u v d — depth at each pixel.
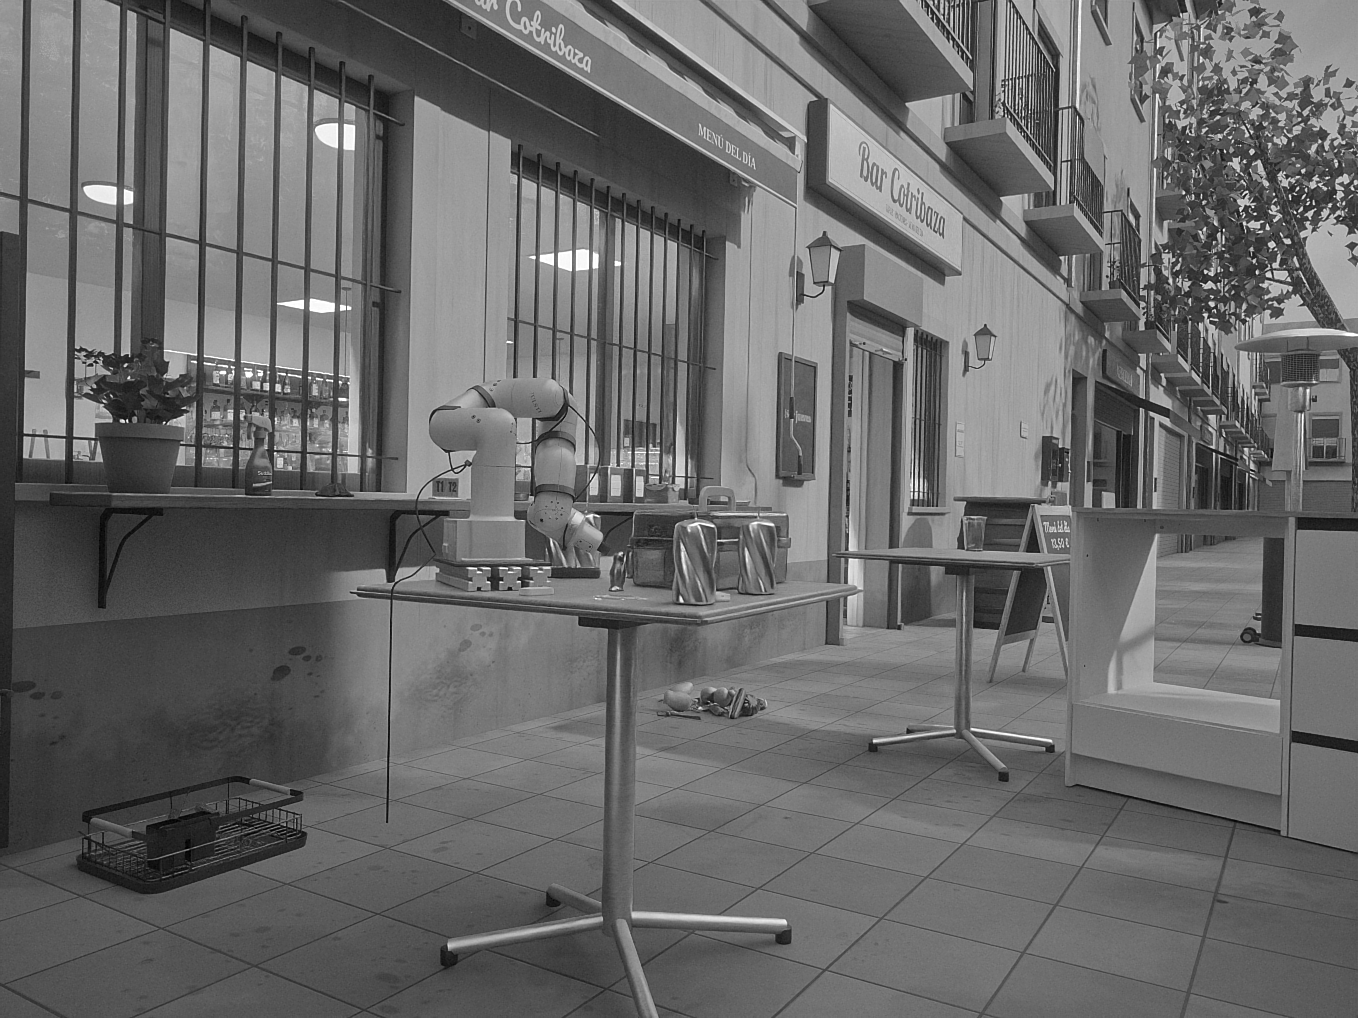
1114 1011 1.845
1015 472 10.710
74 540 2.629
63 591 2.609
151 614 2.807
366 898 2.288
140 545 2.777
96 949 2.004
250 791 3.078
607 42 4.018
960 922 2.227
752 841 2.733
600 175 4.482
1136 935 2.179
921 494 8.825
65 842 2.608
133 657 2.764
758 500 5.825
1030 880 2.490
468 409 1.918
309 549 3.242
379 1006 1.804
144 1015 1.756
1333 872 2.593
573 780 3.291
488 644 3.948
